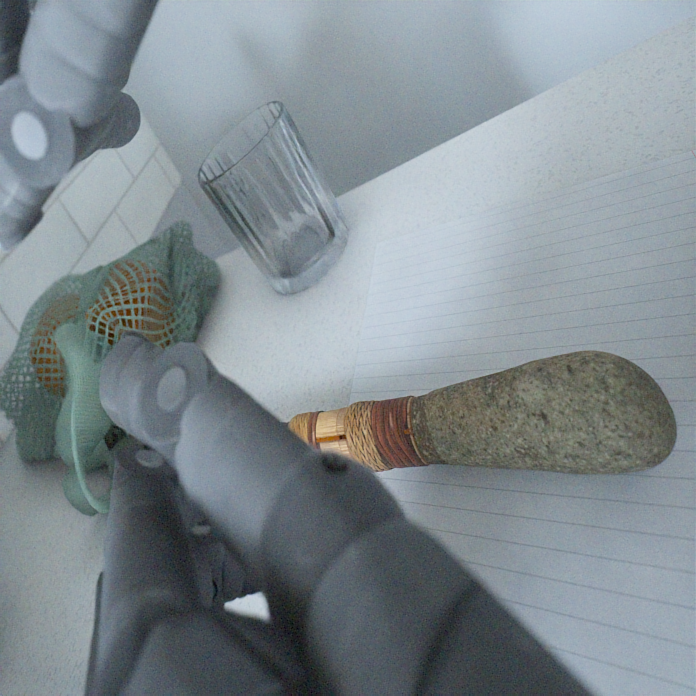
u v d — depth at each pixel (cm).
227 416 7.7
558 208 21.0
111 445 32.8
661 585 11.2
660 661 10.4
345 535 5.5
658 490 12.4
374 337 23.1
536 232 20.9
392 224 28.7
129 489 8.9
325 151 73.5
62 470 35.0
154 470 9.7
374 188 33.1
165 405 8.5
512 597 12.9
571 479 13.8
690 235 16.3
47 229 61.1
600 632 11.3
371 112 68.3
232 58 74.5
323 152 73.7
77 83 6.9
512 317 18.8
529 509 14.0
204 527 12.2
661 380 14.0
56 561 27.8
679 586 11.0
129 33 6.7
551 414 13.3
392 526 5.4
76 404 27.7
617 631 11.1
